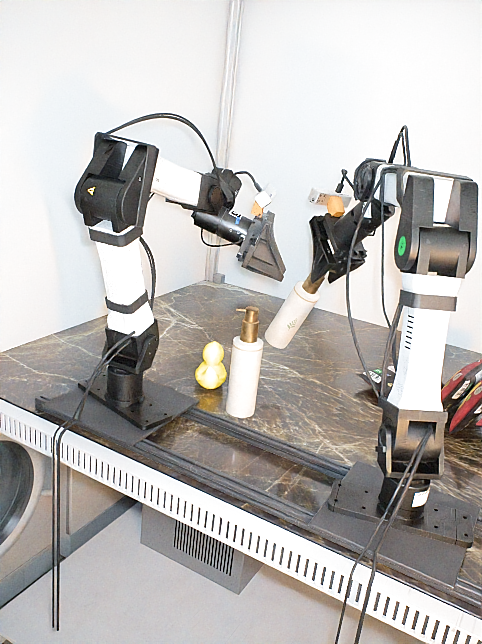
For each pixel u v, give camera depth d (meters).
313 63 1.624
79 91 1.288
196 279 1.900
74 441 1.013
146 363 1.052
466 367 1.218
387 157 1.590
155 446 0.985
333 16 1.568
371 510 0.862
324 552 0.829
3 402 1.105
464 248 0.795
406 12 1.481
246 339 1.100
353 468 0.976
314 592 1.654
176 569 1.677
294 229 1.773
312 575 0.827
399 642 1.529
